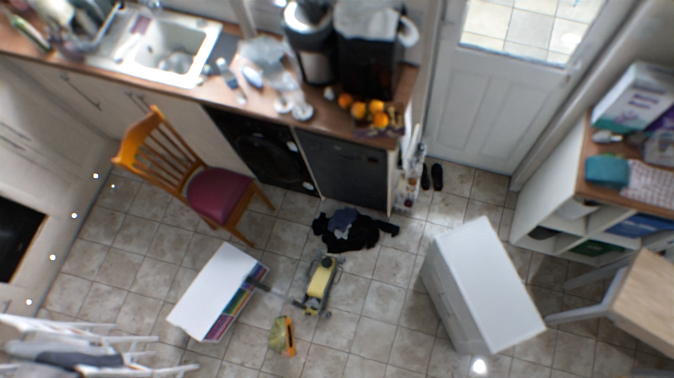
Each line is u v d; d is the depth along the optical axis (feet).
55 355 4.541
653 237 5.998
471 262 5.240
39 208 6.879
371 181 6.443
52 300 7.563
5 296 6.706
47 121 6.623
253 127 5.710
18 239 6.663
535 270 7.833
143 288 7.646
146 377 5.805
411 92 5.373
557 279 7.788
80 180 7.530
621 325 5.564
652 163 5.124
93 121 7.330
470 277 5.185
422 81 5.829
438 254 5.506
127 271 7.732
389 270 7.798
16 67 5.933
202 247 7.881
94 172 7.940
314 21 4.464
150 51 5.693
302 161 6.539
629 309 5.135
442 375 7.275
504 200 8.230
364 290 7.685
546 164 6.761
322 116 5.256
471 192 8.271
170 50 5.992
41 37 5.304
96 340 5.834
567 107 5.703
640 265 5.297
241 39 5.568
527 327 5.018
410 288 7.706
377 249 7.913
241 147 6.394
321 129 5.215
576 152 5.431
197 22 5.586
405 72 5.459
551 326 7.539
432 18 4.714
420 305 7.619
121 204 8.108
